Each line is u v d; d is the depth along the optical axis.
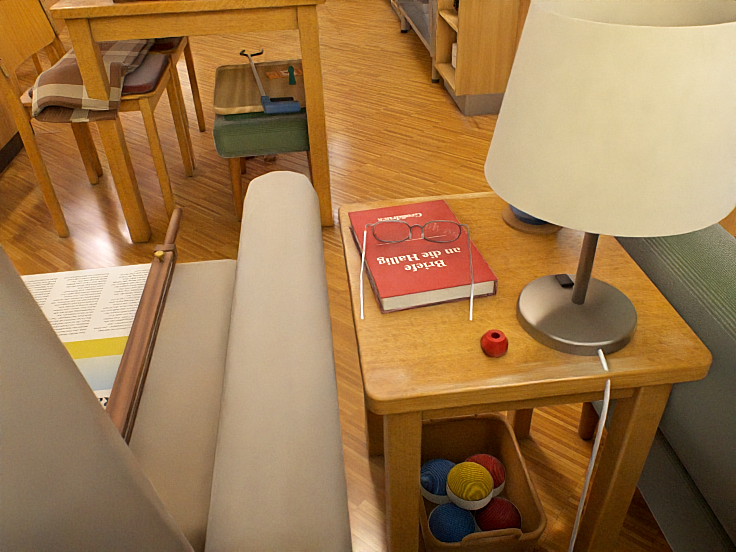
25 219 2.183
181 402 0.807
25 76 3.582
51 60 2.113
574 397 0.742
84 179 2.434
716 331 0.734
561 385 0.674
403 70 3.455
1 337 0.238
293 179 0.987
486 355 0.704
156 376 0.848
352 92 3.179
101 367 0.849
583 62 0.501
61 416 0.284
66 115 1.749
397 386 0.668
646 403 0.748
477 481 1.097
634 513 1.170
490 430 1.237
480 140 2.627
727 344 0.716
